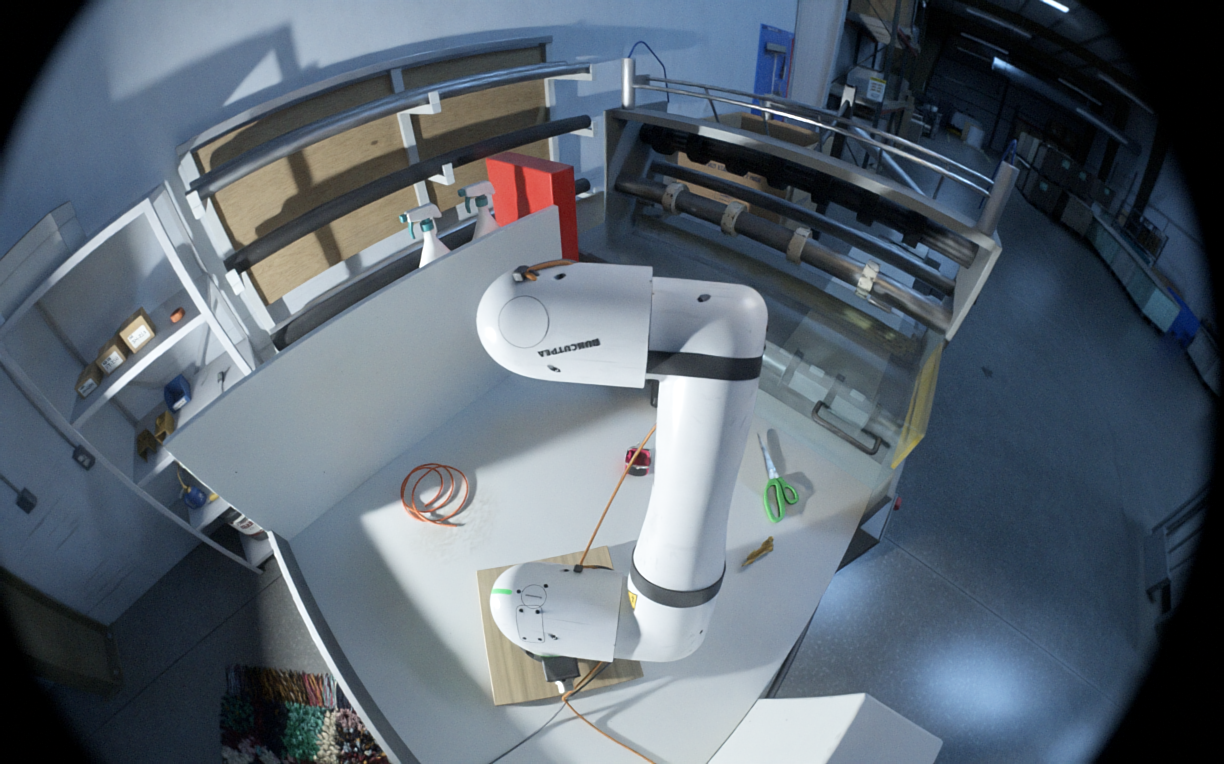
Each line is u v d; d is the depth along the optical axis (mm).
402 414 902
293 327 1393
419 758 494
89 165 593
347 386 748
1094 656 781
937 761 843
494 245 859
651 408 1038
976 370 2415
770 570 734
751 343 358
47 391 707
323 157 1353
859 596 1483
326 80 1138
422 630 670
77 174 563
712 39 2725
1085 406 2036
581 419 1021
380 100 1280
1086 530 1333
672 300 360
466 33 1504
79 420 663
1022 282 3486
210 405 527
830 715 319
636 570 463
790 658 687
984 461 1865
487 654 632
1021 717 800
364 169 1528
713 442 381
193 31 655
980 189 626
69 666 604
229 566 1582
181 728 885
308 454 739
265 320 1486
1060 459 1749
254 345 1568
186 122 853
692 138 1254
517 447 969
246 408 584
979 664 1090
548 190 925
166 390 1175
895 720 264
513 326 365
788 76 3887
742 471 900
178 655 1159
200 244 1152
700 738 524
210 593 1452
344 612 679
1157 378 2139
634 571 467
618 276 366
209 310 982
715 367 360
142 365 837
